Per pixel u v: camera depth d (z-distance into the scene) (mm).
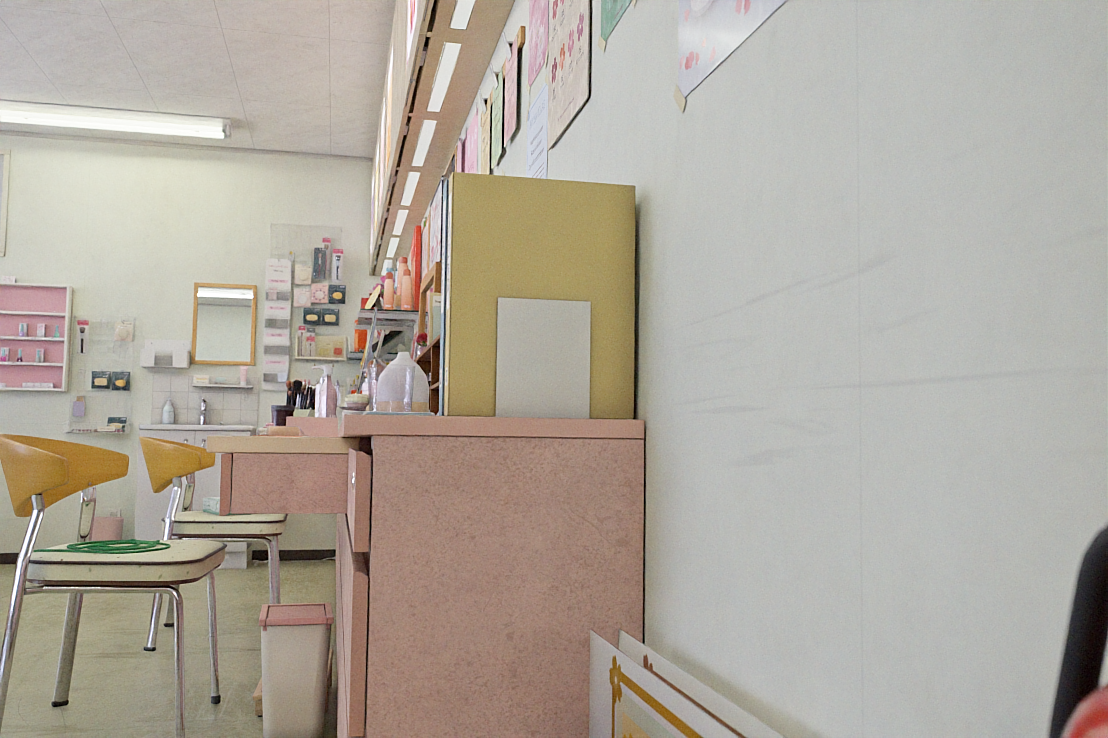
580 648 1197
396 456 1164
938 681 630
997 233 585
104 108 5298
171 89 5012
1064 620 523
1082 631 379
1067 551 523
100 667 3101
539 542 1195
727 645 965
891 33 705
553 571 1196
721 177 1014
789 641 835
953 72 632
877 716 698
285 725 2331
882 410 703
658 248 1208
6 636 2227
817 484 795
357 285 6112
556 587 1196
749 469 925
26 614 4009
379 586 1150
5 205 5687
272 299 5943
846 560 746
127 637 3573
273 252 6013
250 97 5114
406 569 1158
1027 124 562
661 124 1210
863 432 728
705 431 1038
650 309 1233
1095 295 508
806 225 826
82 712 2591
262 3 4011
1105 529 371
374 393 3441
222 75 4810
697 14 1092
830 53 793
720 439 997
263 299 5982
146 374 5808
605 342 1259
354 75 4787
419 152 3506
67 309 5654
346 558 1653
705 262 1052
